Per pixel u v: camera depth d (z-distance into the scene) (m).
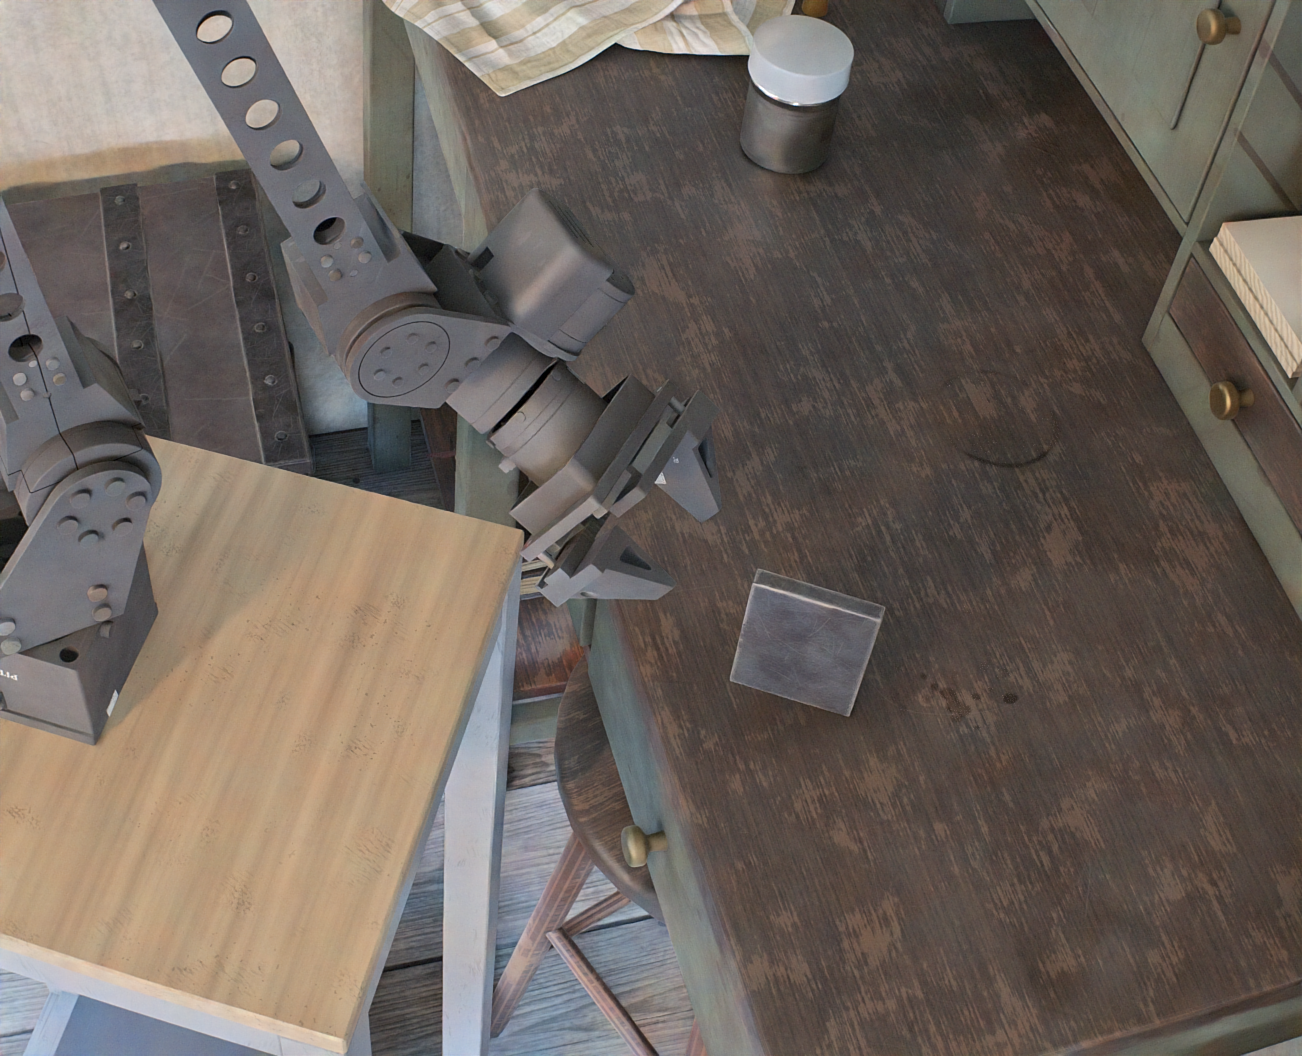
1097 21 1.215
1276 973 0.948
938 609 1.079
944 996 0.922
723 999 0.991
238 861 0.894
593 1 1.396
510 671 1.133
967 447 1.162
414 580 1.014
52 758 0.917
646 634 1.045
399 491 2.310
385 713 0.958
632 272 1.228
